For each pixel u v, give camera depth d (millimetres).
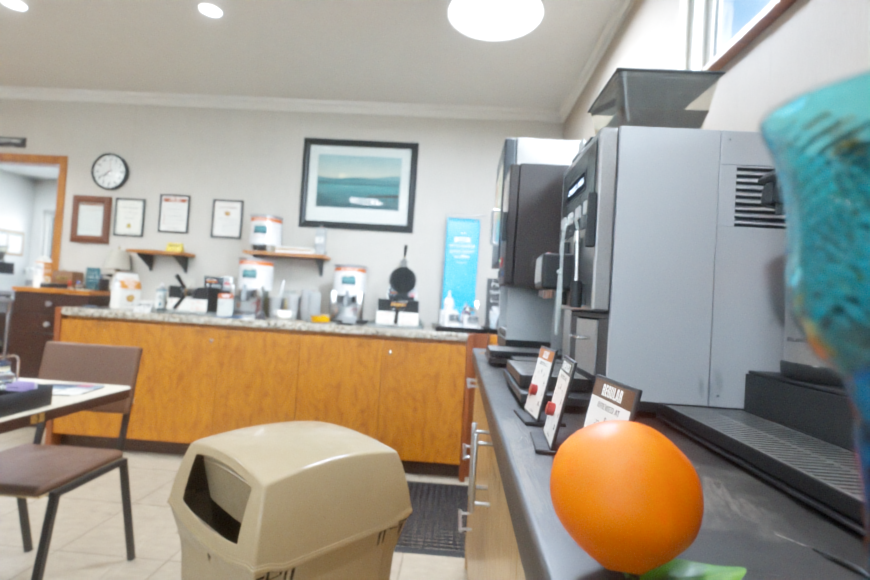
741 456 591
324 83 3543
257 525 930
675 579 326
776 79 1173
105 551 1950
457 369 2989
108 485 2585
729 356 849
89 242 3918
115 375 1882
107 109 3964
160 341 3079
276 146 3890
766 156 856
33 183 7099
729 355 849
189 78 3599
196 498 1222
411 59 3113
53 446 1826
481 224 3797
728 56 1370
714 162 860
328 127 3876
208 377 3058
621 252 863
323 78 3463
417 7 2559
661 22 1920
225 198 3896
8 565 1814
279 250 3656
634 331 858
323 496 1042
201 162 3915
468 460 3054
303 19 2735
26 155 3970
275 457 1061
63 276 3796
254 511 948
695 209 859
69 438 3159
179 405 3061
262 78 3523
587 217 871
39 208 7123
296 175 3876
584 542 316
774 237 852
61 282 3795
